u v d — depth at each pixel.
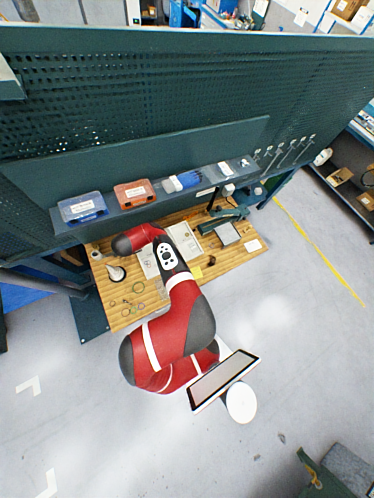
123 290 0.963
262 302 1.970
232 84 0.695
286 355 1.770
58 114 0.515
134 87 0.531
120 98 0.538
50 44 0.388
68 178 0.626
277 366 1.715
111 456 1.288
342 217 2.770
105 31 0.409
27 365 1.433
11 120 0.478
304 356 1.793
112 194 0.770
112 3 3.112
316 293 2.123
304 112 1.044
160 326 0.354
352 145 2.761
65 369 1.459
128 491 1.229
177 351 0.339
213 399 0.448
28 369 1.423
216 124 0.803
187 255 1.106
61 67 0.439
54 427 1.307
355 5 2.026
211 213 0.995
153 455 1.324
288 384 1.663
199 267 1.085
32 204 0.704
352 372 1.798
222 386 0.472
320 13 2.522
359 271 2.366
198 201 1.262
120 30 0.419
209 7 3.559
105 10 3.141
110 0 3.075
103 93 0.507
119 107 0.557
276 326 1.879
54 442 1.275
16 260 0.944
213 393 0.463
